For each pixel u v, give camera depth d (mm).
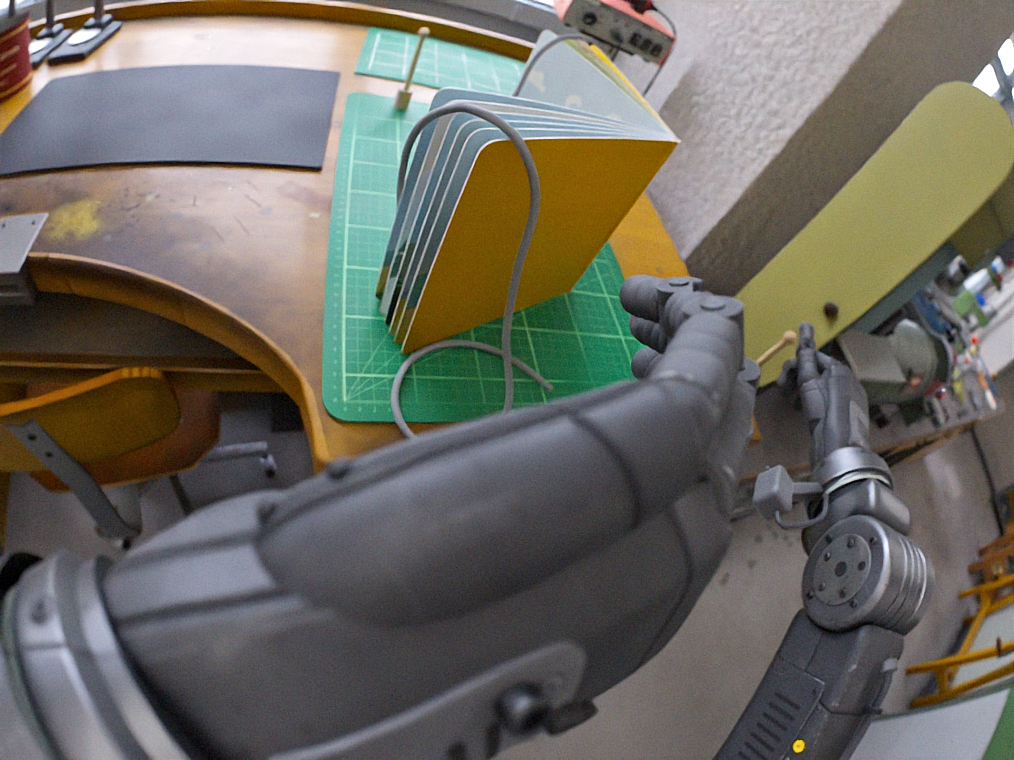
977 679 1180
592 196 306
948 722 832
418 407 322
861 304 427
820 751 154
